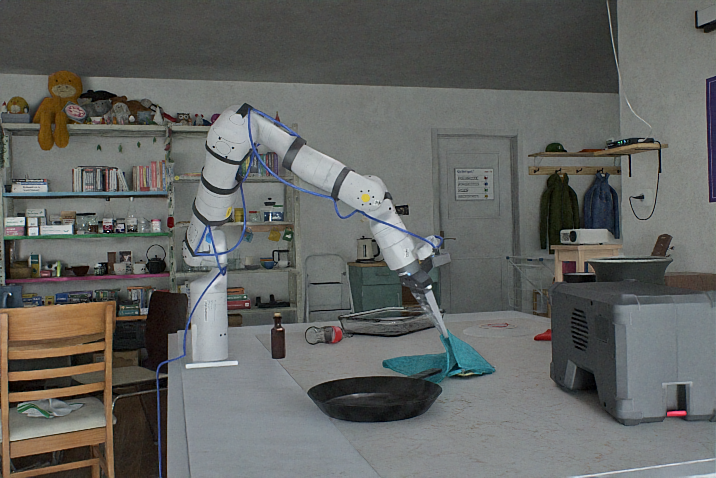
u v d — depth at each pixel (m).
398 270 1.513
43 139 5.120
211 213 1.626
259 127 1.500
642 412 1.112
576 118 7.111
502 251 7.000
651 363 1.114
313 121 6.383
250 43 4.994
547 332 2.035
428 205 6.677
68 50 5.050
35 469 2.654
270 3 4.146
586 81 6.601
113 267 5.481
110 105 5.470
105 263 5.552
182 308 3.516
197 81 6.109
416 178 6.646
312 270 6.373
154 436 3.812
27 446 2.458
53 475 3.363
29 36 4.681
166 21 4.436
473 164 6.921
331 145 6.427
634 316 1.112
